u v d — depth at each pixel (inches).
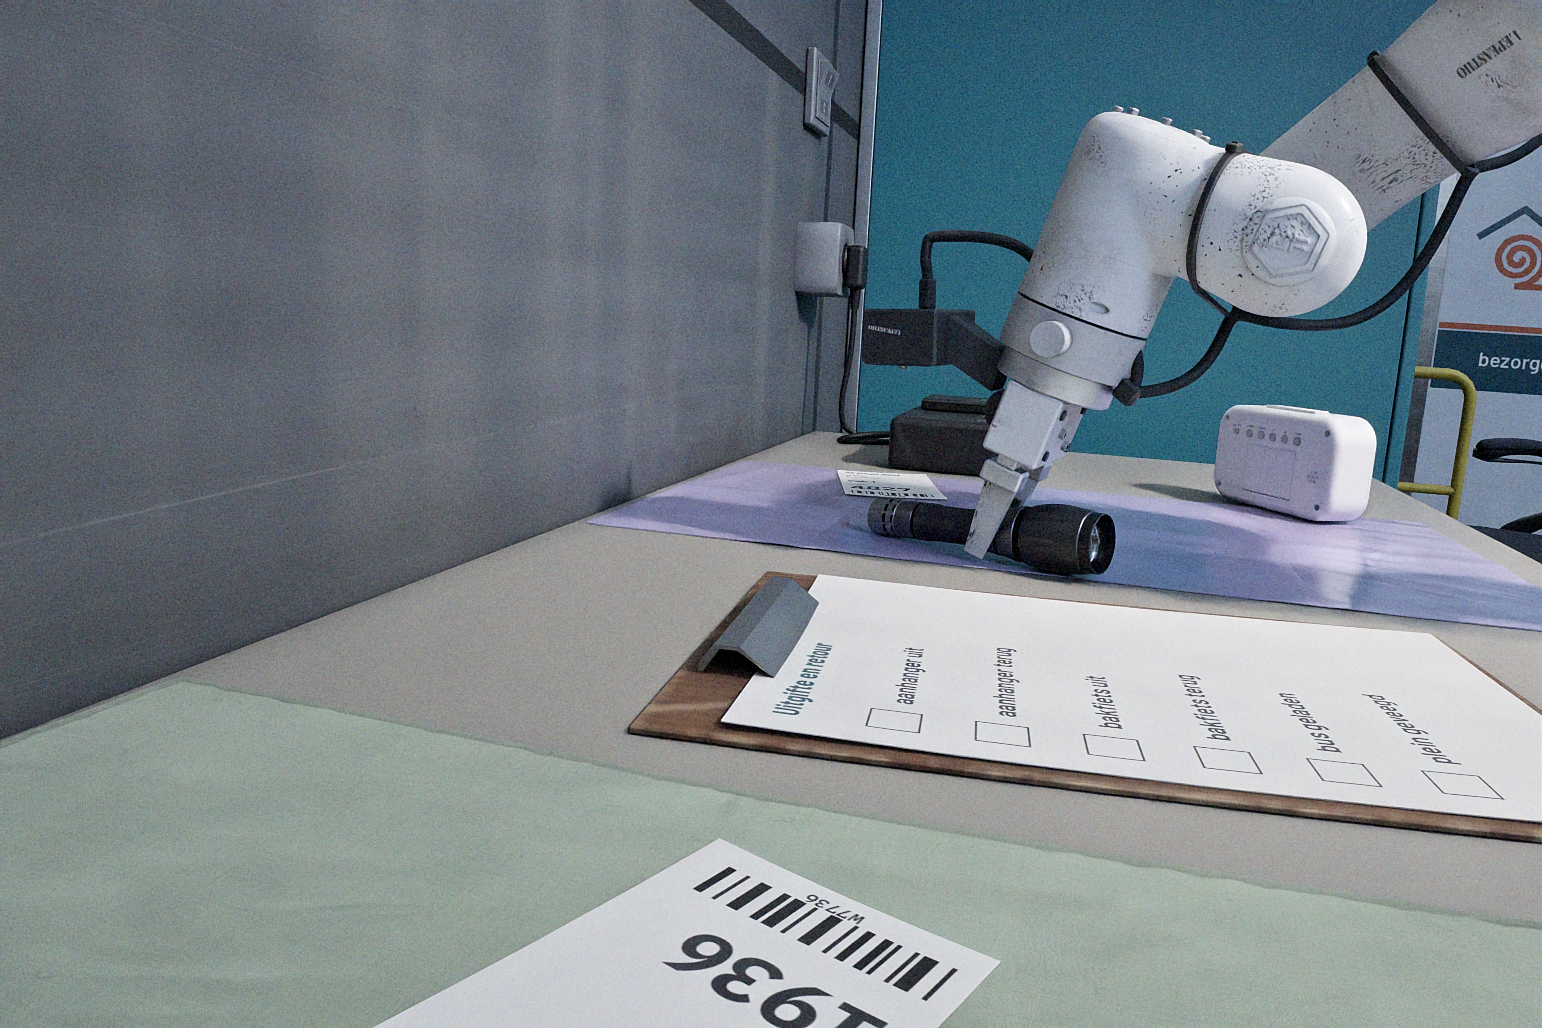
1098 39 49.91
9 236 11.83
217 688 14.07
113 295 13.28
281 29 15.56
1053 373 21.87
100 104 12.78
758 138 38.27
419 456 20.18
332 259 17.24
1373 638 18.85
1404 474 198.35
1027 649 17.35
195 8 13.99
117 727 12.61
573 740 13.15
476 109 20.80
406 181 18.91
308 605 17.52
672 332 32.11
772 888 9.83
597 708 14.24
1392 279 47.92
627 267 28.49
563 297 25.16
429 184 19.58
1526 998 8.55
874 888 9.99
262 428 16.11
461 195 20.63
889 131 53.40
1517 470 192.82
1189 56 48.89
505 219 22.29
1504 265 188.19
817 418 51.40
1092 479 38.74
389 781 11.66
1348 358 48.99
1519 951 9.25
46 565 12.73
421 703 14.07
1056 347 21.00
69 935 8.46
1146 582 22.91
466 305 21.21
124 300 13.45
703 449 35.88
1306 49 47.42
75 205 12.61
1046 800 12.11
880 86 53.17
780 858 10.47
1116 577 23.24
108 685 13.78
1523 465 192.40
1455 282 190.99
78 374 12.91
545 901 9.47
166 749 12.10
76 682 13.30
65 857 9.63
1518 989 8.67
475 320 21.58
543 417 24.80
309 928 8.83
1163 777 12.53
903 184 53.63
